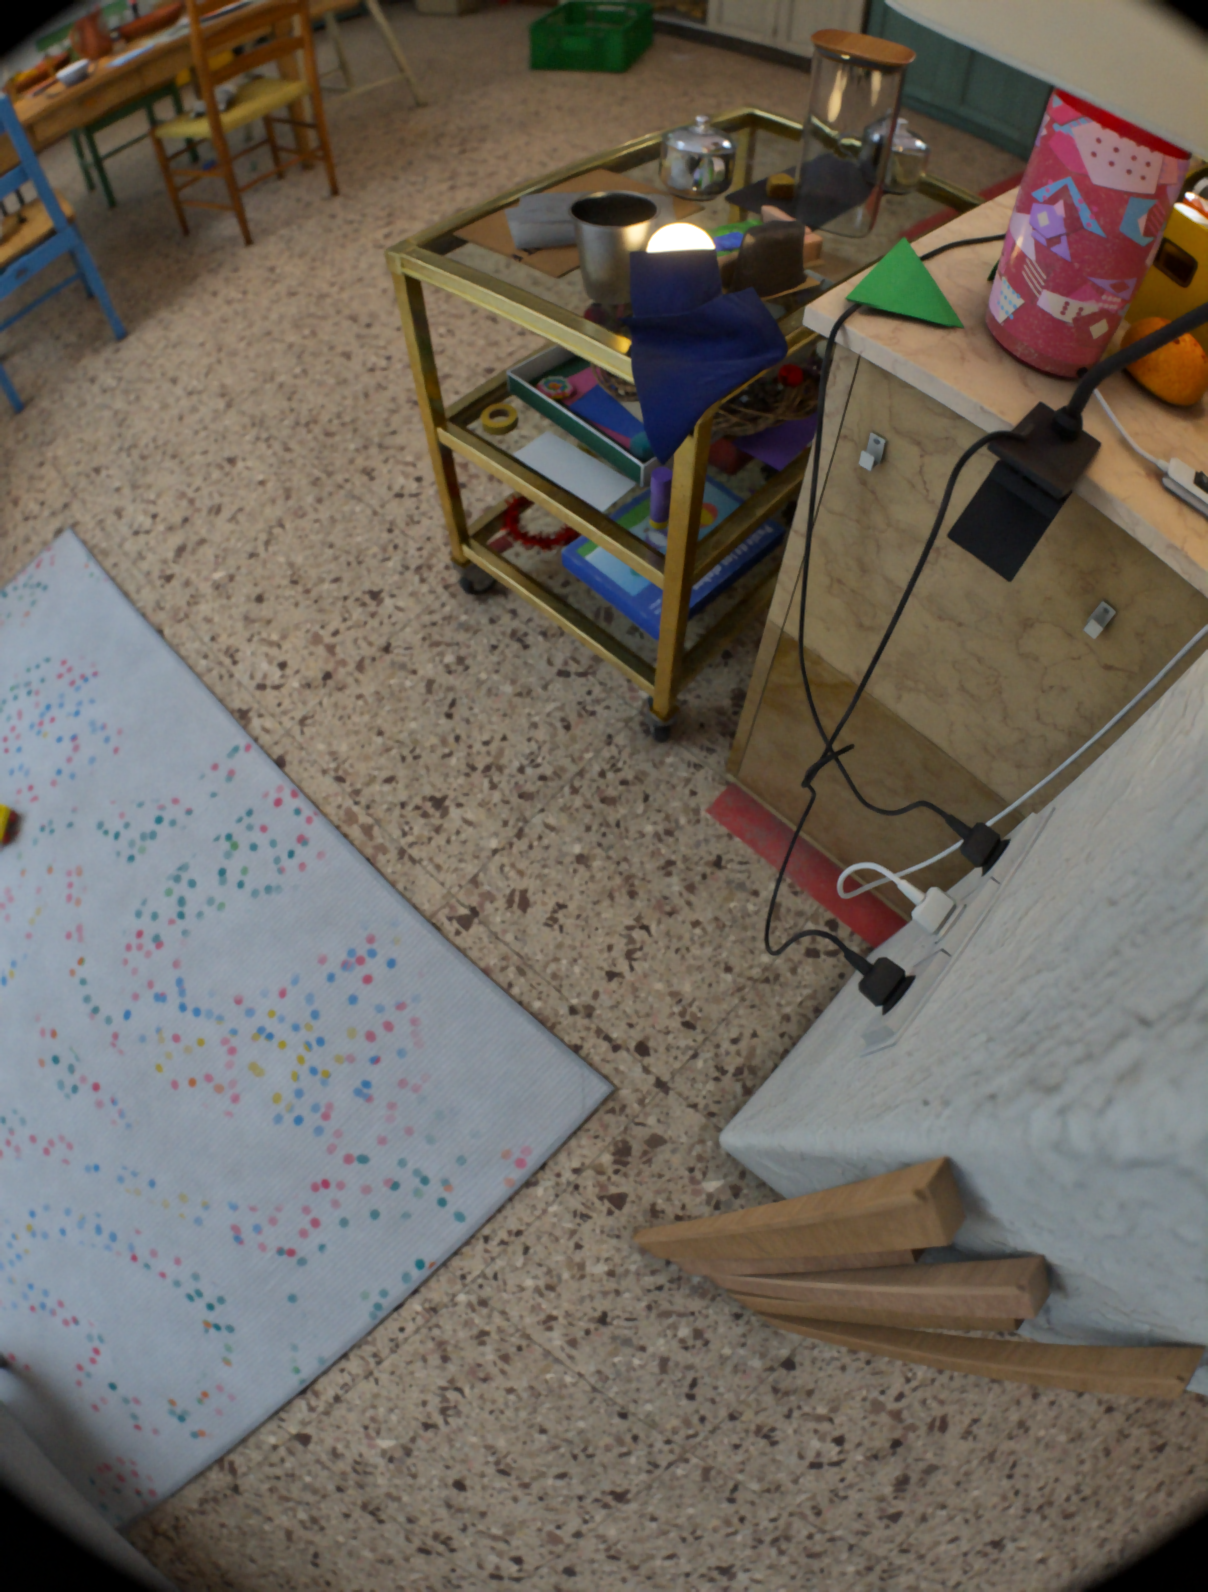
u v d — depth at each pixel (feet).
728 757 4.328
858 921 3.983
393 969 3.850
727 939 3.949
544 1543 2.671
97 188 7.857
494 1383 3.061
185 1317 3.070
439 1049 3.703
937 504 2.054
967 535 1.674
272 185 7.176
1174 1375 0.875
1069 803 1.880
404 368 5.577
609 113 7.751
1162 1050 0.626
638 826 4.174
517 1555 2.631
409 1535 2.652
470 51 9.193
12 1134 3.370
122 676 4.497
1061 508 1.760
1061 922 1.261
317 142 7.679
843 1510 2.729
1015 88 6.995
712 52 9.111
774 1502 2.773
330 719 4.400
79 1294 3.044
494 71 8.630
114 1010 3.701
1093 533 1.737
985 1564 2.474
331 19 6.968
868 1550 2.601
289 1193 3.388
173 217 7.054
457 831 4.154
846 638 2.772
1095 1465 2.686
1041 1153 0.802
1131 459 1.601
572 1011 3.806
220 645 4.598
